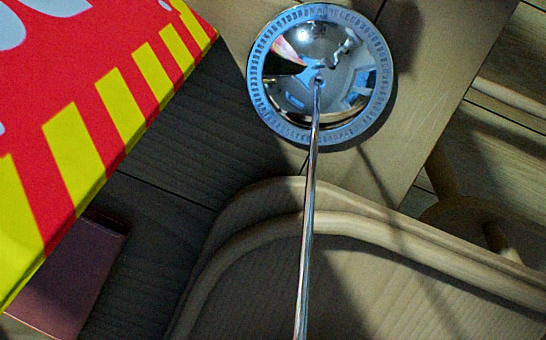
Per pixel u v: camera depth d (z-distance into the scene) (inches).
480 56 14.52
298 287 6.91
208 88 15.46
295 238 15.70
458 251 15.41
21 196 6.18
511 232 24.02
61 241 16.89
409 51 14.63
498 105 44.86
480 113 45.21
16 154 6.58
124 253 17.71
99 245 16.75
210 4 14.61
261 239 15.13
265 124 15.71
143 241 17.48
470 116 45.38
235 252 15.35
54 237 6.11
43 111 7.48
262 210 15.46
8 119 6.91
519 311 15.96
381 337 16.70
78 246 16.86
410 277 15.85
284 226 14.93
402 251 14.90
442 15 14.22
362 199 15.41
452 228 24.22
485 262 15.47
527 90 44.22
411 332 16.54
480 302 15.96
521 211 48.08
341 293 16.24
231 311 16.81
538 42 42.80
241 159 16.17
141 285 18.11
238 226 15.71
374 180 16.06
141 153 16.37
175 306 18.30
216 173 16.40
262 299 16.55
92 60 9.29
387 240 14.82
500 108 44.93
